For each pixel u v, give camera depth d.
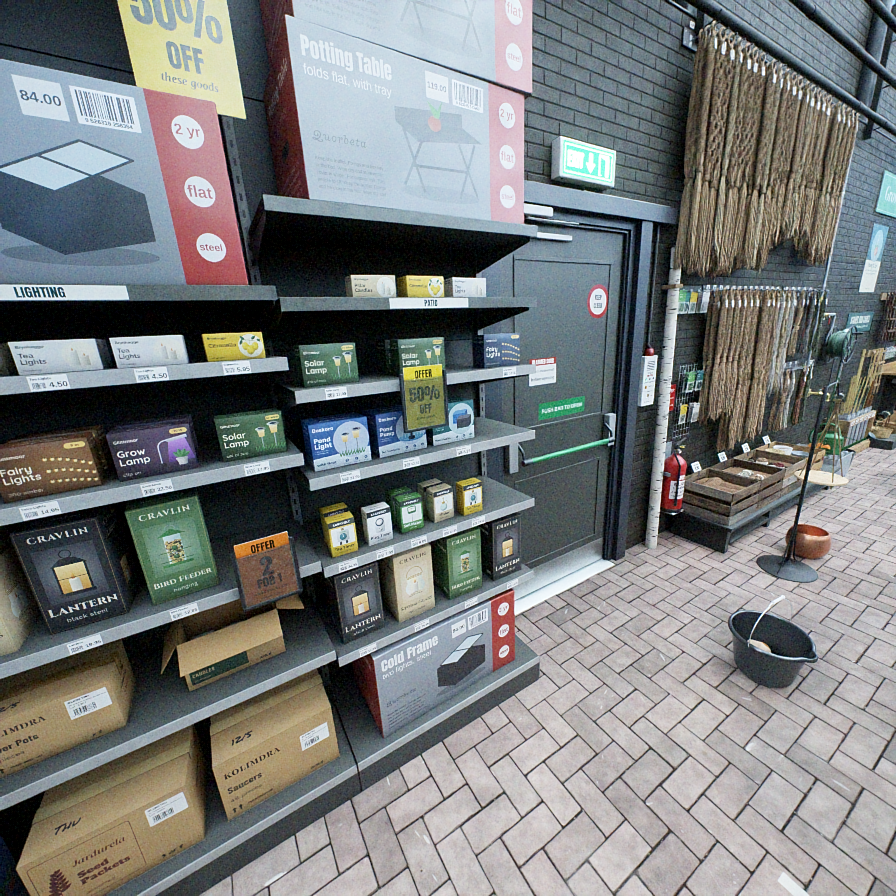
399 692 1.615
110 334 1.232
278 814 1.392
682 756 1.641
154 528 1.097
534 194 1.911
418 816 1.486
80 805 1.210
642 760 1.634
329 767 1.528
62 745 1.109
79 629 1.058
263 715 1.470
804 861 1.306
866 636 2.195
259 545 1.183
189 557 1.161
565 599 2.624
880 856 1.308
